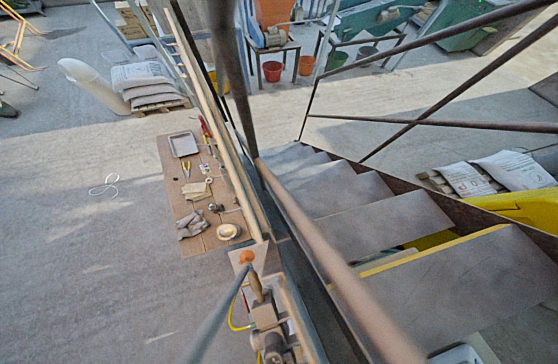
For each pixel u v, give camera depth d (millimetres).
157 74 1978
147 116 2417
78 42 3107
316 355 234
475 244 524
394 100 2667
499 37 2913
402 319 442
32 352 1368
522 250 520
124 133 2285
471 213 660
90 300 1518
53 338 1406
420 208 764
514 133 2442
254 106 2545
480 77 500
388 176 978
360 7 2296
